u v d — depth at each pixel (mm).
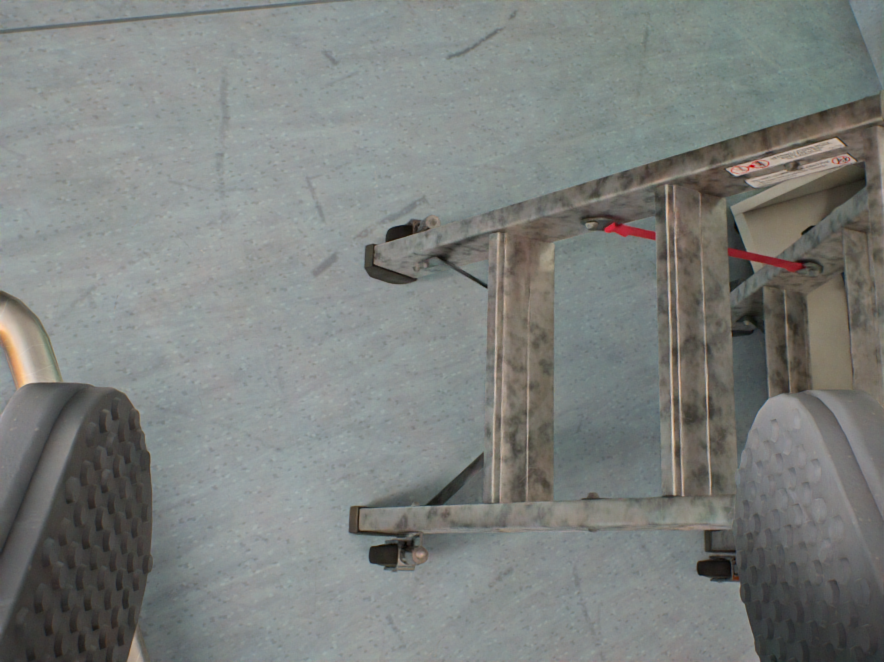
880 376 1212
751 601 135
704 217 1139
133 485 132
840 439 114
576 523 1103
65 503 107
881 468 110
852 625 104
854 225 1238
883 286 929
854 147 1021
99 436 118
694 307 1102
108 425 119
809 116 1012
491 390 1242
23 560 98
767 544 129
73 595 108
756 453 136
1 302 477
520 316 1280
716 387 1090
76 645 111
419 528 1271
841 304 1898
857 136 996
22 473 105
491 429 1228
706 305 1110
